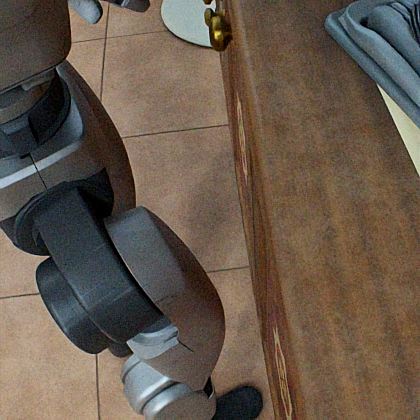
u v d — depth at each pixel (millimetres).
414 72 245
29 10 251
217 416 946
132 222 415
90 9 501
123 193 670
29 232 405
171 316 434
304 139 249
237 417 968
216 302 502
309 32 291
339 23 288
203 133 1375
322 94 266
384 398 187
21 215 388
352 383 189
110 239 410
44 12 262
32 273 1115
